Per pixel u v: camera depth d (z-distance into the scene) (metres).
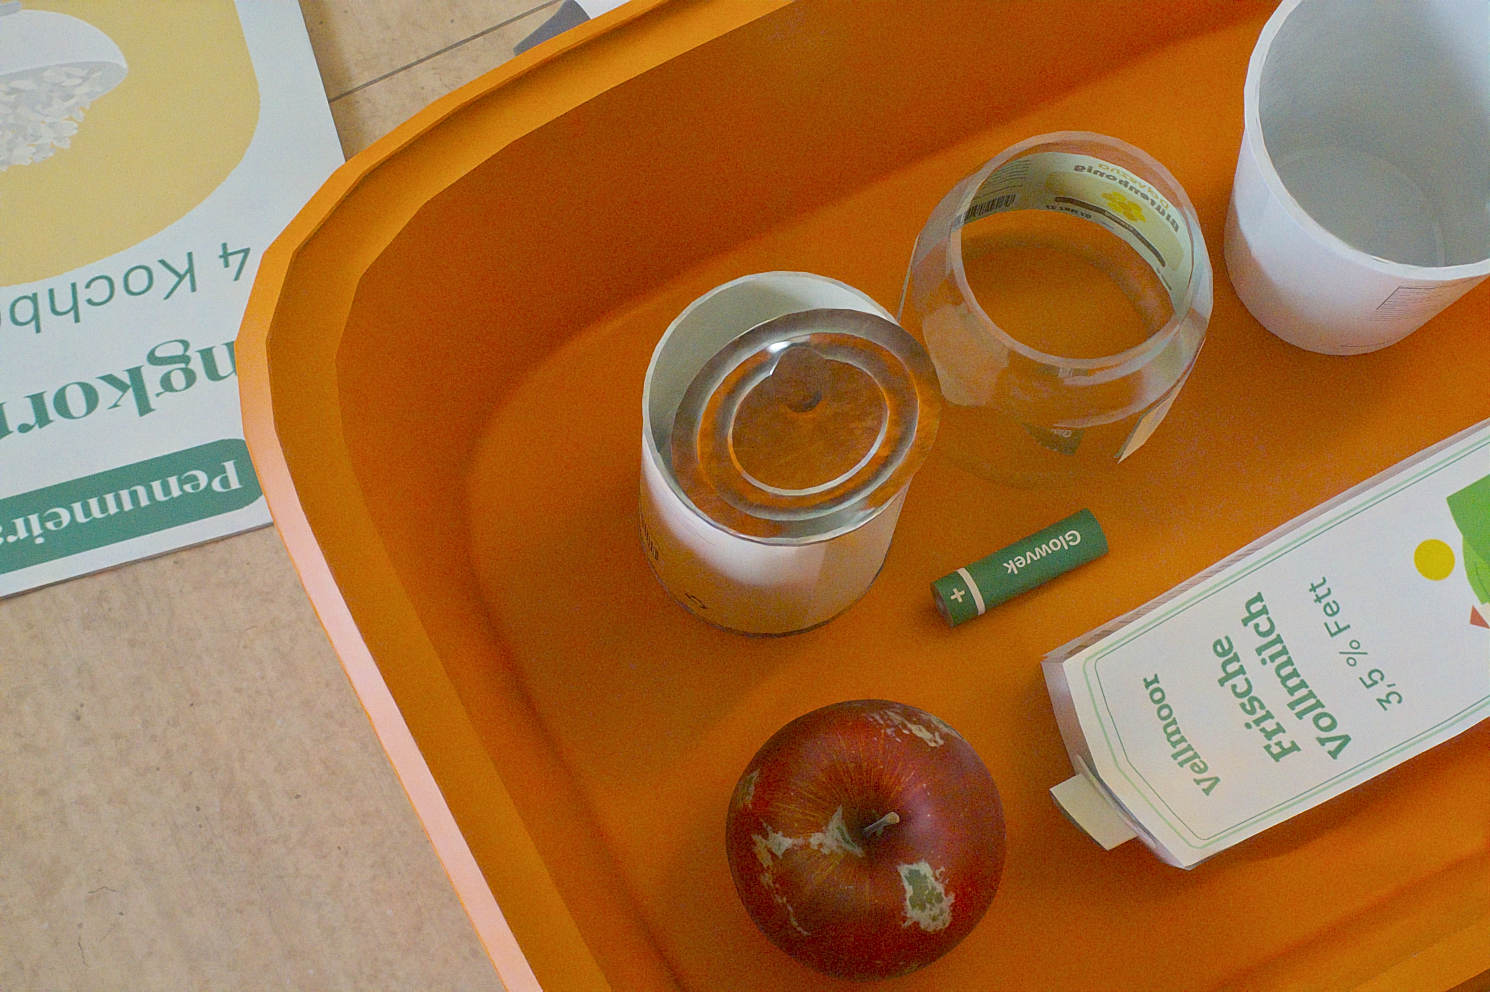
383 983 0.942
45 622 0.964
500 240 0.910
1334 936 0.934
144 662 0.962
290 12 1.009
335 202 0.852
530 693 0.959
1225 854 0.958
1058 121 1.013
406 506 0.901
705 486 0.847
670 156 0.926
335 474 0.846
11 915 0.942
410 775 0.818
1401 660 0.945
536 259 0.933
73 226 0.989
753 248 0.998
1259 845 0.959
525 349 0.972
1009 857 0.955
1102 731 0.932
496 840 0.823
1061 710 0.950
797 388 0.837
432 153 0.868
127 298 0.984
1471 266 0.885
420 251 0.881
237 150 0.997
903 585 0.974
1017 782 0.960
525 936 0.817
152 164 0.995
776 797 0.891
